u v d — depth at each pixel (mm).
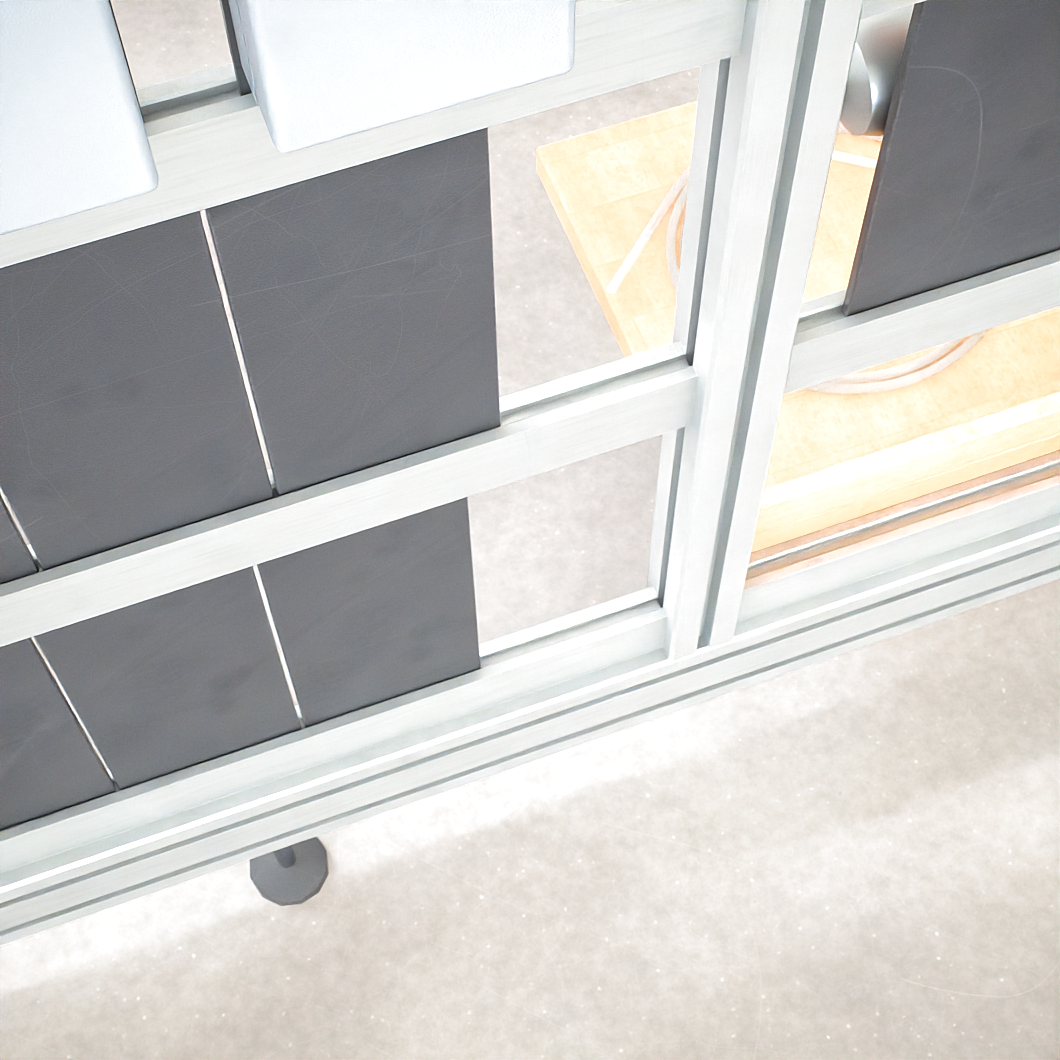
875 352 853
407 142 616
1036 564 1130
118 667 867
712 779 1202
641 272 1111
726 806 1193
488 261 700
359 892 1168
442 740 1036
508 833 1186
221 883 1172
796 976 1140
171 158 583
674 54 626
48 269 618
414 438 788
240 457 753
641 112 1468
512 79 558
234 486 770
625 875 1172
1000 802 1192
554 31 547
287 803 1032
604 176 1146
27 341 645
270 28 506
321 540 819
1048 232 830
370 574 877
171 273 641
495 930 1156
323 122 545
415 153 633
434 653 976
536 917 1159
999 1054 1117
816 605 1071
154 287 645
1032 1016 1127
